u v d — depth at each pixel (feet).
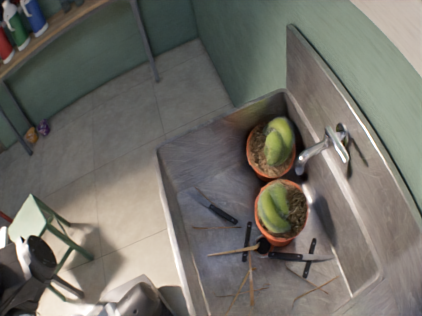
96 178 6.341
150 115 6.980
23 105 7.301
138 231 5.446
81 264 5.282
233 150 3.239
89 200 6.064
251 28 3.583
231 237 3.001
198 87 7.130
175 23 7.710
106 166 6.457
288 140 2.748
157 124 6.773
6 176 7.240
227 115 2.837
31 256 1.867
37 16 5.245
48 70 7.014
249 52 4.050
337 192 2.282
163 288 4.776
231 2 4.007
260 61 3.708
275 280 2.666
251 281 2.663
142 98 7.374
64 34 6.557
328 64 2.042
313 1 1.899
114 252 5.303
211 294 2.729
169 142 2.809
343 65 1.828
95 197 6.071
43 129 7.388
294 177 3.196
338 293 2.425
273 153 2.775
